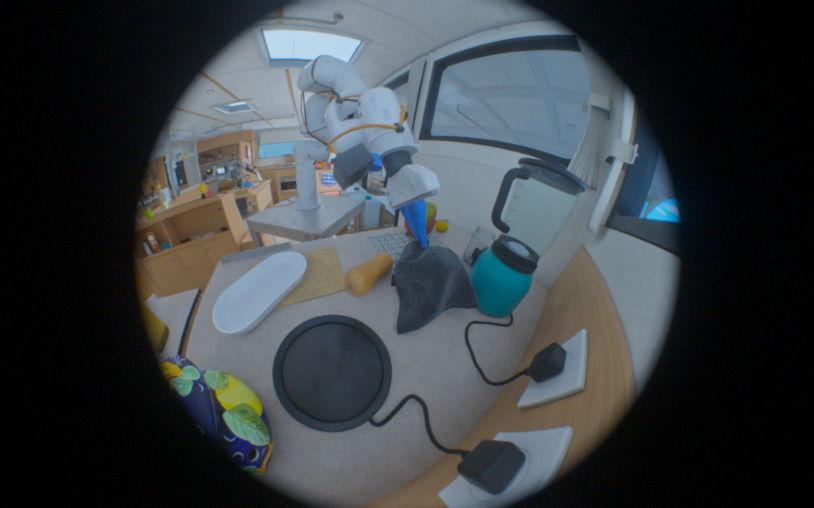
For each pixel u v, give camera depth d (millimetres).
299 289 258
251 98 688
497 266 257
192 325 100
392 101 168
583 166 221
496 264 260
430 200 847
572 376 56
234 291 181
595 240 217
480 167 548
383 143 184
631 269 61
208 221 643
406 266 236
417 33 326
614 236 126
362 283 258
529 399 80
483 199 579
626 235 88
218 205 669
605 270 124
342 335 198
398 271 245
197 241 542
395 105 173
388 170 213
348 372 155
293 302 230
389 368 167
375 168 206
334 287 286
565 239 339
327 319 212
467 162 591
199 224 579
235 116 917
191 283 558
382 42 413
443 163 703
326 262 342
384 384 150
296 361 144
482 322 268
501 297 251
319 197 760
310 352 162
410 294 276
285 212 539
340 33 285
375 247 440
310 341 175
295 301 233
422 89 638
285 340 158
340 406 115
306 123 364
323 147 508
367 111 171
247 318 163
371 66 693
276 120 1789
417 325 221
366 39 371
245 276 209
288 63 440
